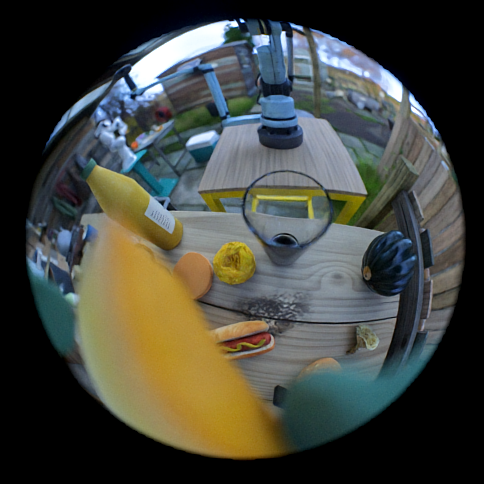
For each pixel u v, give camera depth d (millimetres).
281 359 192
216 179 403
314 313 213
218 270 239
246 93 2485
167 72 1453
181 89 2239
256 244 281
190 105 2888
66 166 677
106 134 641
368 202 1069
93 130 940
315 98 866
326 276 232
